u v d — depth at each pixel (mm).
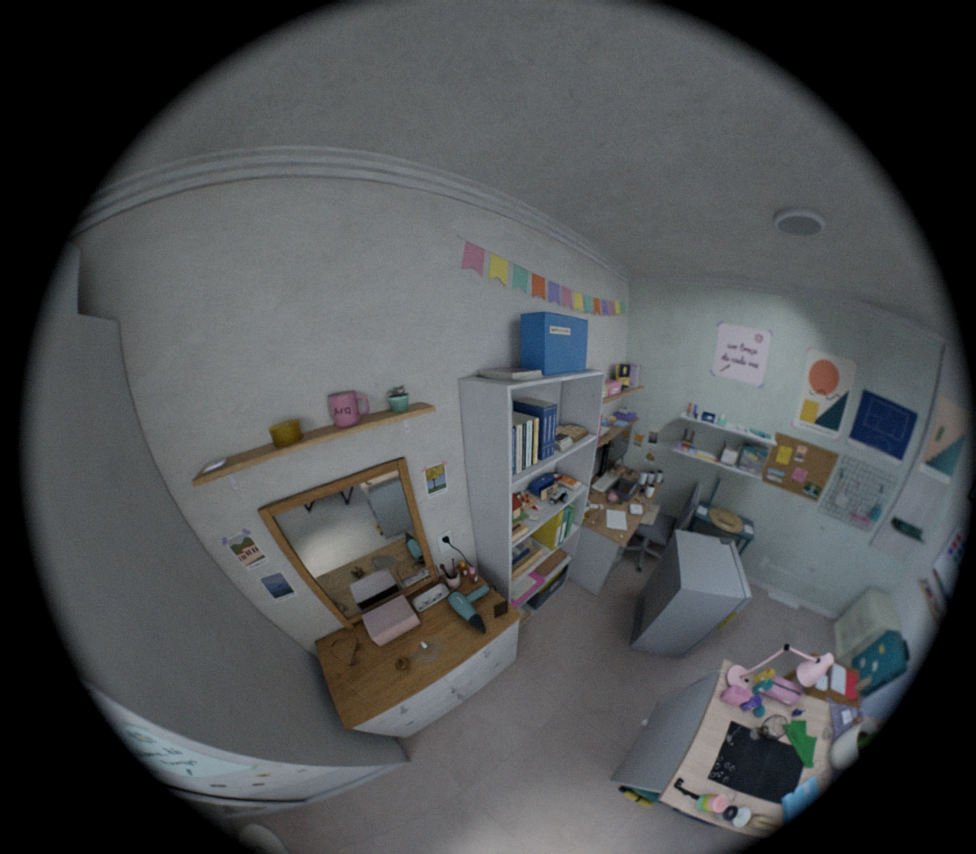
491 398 774
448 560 1160
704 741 285
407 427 811
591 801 361
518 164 473
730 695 375
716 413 1490
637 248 1044
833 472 766
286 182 272
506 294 911
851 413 595
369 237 506
